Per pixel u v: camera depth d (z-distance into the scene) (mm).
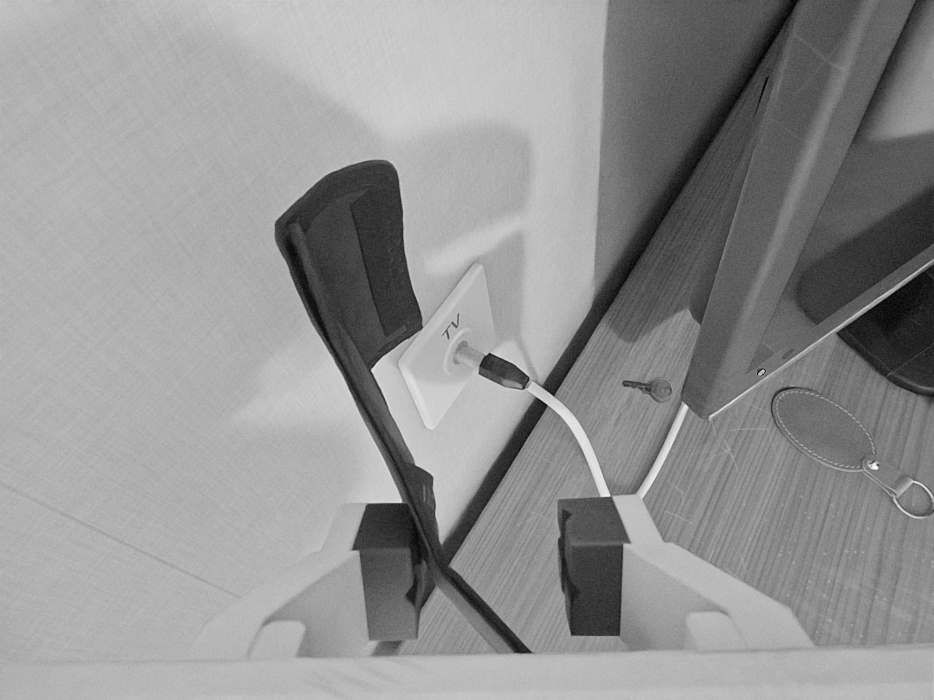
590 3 350
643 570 91
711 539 460
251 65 180
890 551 437
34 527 179
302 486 294
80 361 171
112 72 148
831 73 212
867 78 218
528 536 482
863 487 464
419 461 401
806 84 222
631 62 442
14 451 165
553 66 342
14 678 63
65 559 193
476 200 328
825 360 527
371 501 364
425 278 315
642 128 526
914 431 482
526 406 560
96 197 157
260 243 211
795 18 214
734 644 72
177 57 160
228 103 179
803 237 290
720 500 475
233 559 270
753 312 325
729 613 77
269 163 200
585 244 519
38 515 179
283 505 286
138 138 160
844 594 426
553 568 466
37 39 133
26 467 170
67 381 170
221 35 168
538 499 497
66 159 147
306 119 206
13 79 132
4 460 164
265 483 268
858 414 496
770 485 476
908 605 417
